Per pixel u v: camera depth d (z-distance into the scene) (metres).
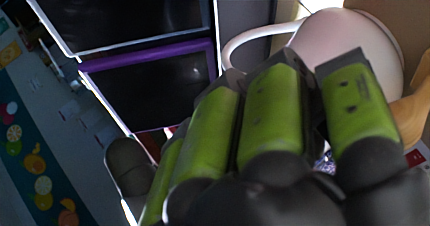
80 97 4.889
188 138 0.109
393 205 0.060
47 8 0.271
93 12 0.289
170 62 0.383
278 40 0.382
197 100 0.131
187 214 0.082
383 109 0.077
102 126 4.732
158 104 0.470
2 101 4.930
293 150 0.081
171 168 0.117
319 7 0.286
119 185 0.136
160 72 0.398
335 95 0.087
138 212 0.128
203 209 0.078
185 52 0.372
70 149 4.641
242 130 0.095
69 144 4.665
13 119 4.823
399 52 0.234
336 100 0.086
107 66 0.368
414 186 0.061
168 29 0.331
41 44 4.994
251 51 0.390
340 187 0.070
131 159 0.137
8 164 4.599
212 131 0.103
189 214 0.081
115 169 0.137
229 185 0.076
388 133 0.071
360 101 0.080
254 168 0.077
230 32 0.328
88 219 4.320
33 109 4.862
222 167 0.093
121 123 0.504
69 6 0.276
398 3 0.212
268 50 0.408
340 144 0.075
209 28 0.363
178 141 0.128
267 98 0.096
